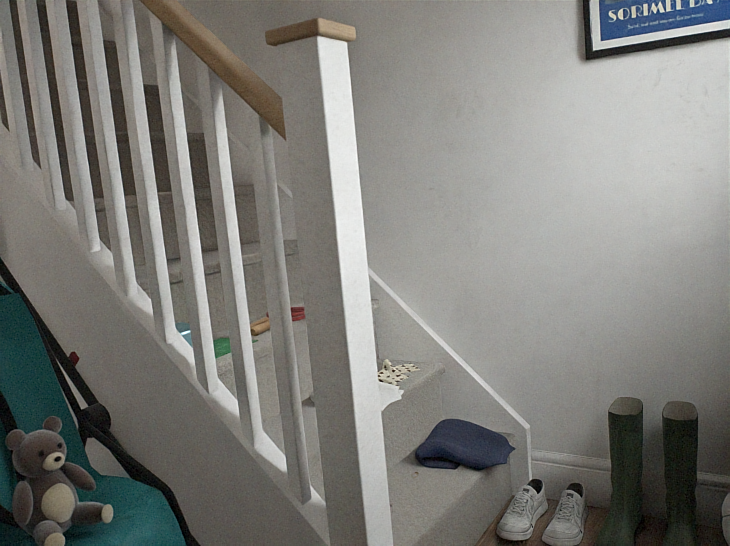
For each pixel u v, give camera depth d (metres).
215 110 1.275
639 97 1.725
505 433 2.057
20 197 1.647
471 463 1.815
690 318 1.752
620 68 1.737
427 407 2.081
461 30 1.948
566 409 1.979
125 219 1.500
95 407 1.461
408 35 2.040
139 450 1.565
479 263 2.047
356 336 1.181
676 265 1.748
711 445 1.777
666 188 1.729
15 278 1.723
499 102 1.926
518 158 1.925
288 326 1.286
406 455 1.963
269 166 1.239
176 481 1.511
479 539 1.857
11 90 1.612
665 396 1.820
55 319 1.656
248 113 1.224
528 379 2.027
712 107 1.639
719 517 1.782
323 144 1.113
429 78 2.028
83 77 2.557
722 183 1.657
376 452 1.240
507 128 1.927
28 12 1.531
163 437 1.508
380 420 1.252
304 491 1.329
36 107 1.564
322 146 1.115
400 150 2.124
